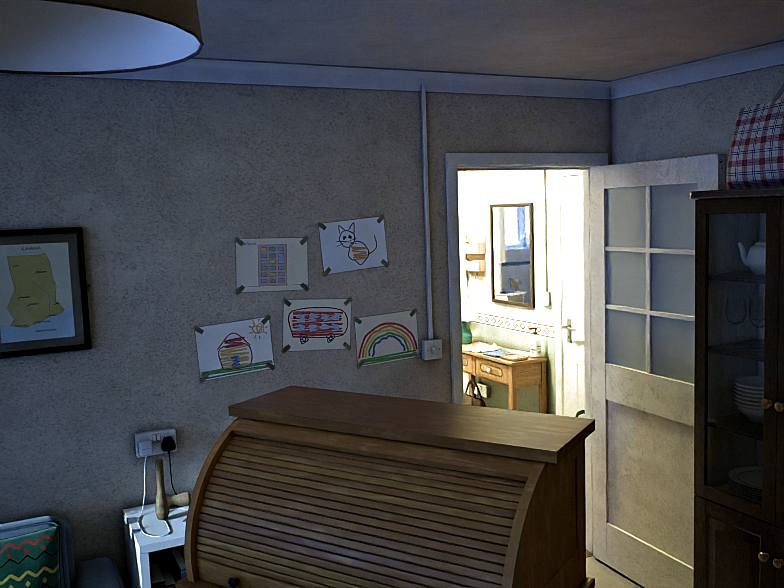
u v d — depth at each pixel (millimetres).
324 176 3148
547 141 3639
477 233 5854
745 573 2848
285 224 3088
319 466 2145
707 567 3013
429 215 3382
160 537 2603
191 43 944
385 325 3323
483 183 5730
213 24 2340
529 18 2407
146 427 2902
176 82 2857
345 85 3150
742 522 2841
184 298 2930
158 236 2869
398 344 3358
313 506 2069
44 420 2740
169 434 2909
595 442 3873
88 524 2834
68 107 2699
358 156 3209
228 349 3019
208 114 2918
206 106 2913
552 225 5052
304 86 3079
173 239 2895
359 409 2325
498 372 5210
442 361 3469
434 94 3348
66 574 2573
